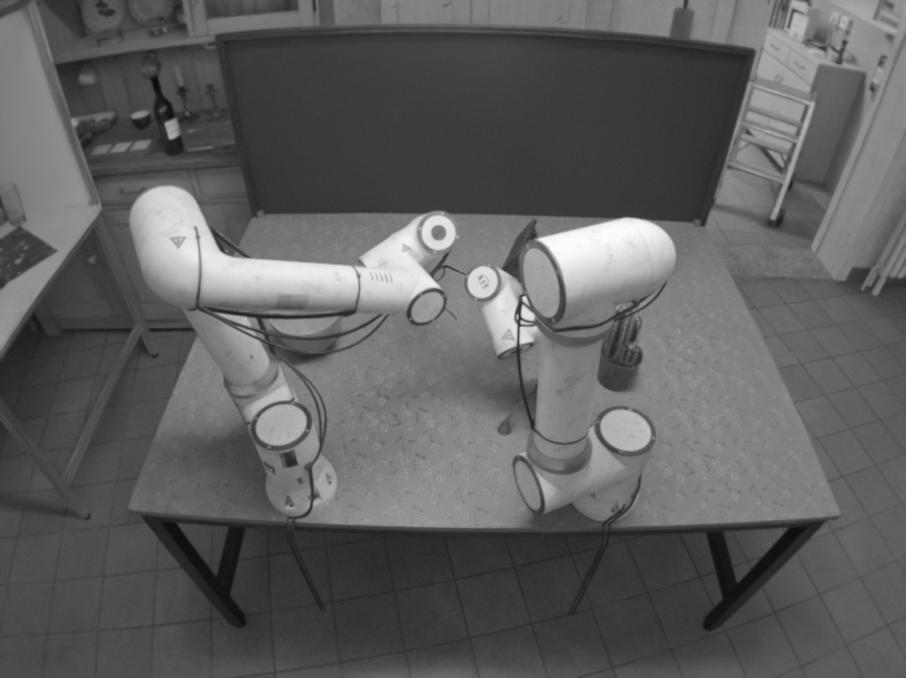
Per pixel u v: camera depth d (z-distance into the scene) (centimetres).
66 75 213.5
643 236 76.8
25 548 182.6
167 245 75.3
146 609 171.8
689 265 177.6
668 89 161.9
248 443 128.2
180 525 194.6
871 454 217.7
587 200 190.4
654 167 180.8
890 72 237.1
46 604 168.9
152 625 168.3
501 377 143.5
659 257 77.1
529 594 180.9
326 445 128.4
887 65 239.2
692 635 169.8
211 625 170.2
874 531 192.5
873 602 172.8
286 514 115.7
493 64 158.7
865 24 314.7
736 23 491.6
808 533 122.8
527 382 142.4
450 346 150.8
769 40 377.6
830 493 119.2
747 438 130.5
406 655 166.7
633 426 106.5
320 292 87.3
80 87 218.2
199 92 225.3
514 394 139.7
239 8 201.7
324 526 115.8
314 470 111.3
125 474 208.3
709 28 210.2
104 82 217.9
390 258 104.3
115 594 174.4
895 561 183.3
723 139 172.3
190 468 122.9
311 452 107.8
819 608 173.2
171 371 246.5
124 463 211.8
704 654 165.2
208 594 150.0
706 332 156.0
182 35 187.2
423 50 155.9
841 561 184.9
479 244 182.8
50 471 171.6
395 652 167.3
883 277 284.4
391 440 129.8
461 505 118.5
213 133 213.0
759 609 174.6
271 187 187.5
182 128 217.9
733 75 157.3
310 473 108.1
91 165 198.4
